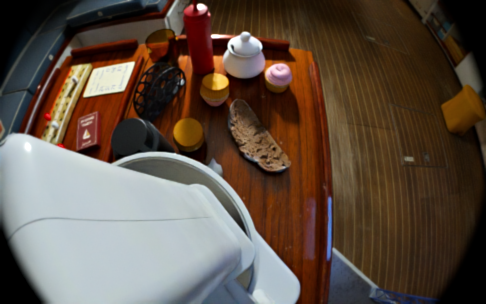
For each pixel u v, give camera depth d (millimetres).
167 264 59
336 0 1972
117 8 1028
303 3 1871
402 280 940
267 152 435
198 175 265
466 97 1077
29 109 907
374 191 1168
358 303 766
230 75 523
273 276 325
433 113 1429
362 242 1054
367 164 1233
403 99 1453
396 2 2245
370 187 1178
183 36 538
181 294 55
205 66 495
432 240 1025
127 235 52
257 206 409
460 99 1169
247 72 477
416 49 1772
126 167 255
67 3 1319
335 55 1576
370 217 1109
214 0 1831
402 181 1192
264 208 408
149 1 1123
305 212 406
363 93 1441
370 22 1853
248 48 440
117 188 66
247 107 473
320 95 473
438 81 1607
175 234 82
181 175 291
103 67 533
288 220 400
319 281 340
